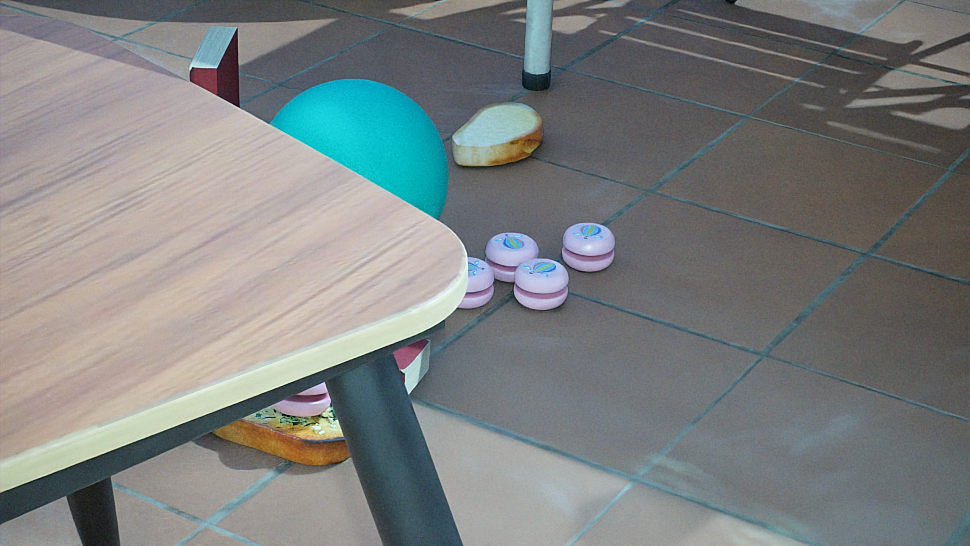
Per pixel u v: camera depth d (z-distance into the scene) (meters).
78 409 0.803
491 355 1.723
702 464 1.581
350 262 0.914
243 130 1.039
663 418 1.641
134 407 0.805
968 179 2.087
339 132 1.742
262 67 2.294
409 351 1.648
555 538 1.484
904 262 1.910
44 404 0.806
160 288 0.891
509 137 2.070
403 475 0.952
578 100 2.240
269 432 1.561
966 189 2.064
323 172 0.996
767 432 1.627
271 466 1.556
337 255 0.920
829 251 1.925
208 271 0.905
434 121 2.172
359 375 0.925
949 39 2.457
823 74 2.337
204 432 0.866
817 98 2.271
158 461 1.557
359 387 0.928
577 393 1.671
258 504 1.509
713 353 1.740
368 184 0.985
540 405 1.652
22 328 0.859
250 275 0.902
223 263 0.912
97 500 1.387
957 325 1.801
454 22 2.447
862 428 1.638
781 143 2.153
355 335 0.860
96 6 2.452
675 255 1.906
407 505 0.959
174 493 1.518
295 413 1.557
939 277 1.885
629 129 2.172
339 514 1.501
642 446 1.601
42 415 0.799
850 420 1.649
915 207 2.021
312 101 1.771
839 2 2.563
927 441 1.624
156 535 1.469
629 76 2.310
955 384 1.707
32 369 0.830
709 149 2.132
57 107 1.062
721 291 1.844
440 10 2.483
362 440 0.943
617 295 1.829
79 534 1.423
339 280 0.899
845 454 1.602
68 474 0.822
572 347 1.740
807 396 1.681
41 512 1.490
